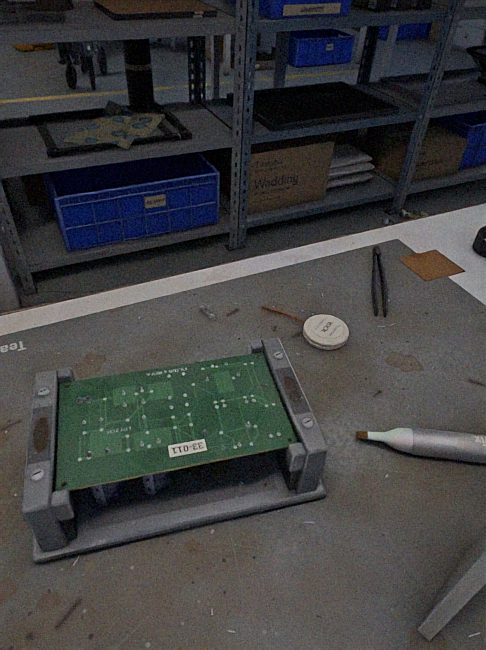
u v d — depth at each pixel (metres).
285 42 2.063
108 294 0.481
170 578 0.281
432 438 0.339
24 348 0.416
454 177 2.361
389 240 0.578
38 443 0.276
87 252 1.741
